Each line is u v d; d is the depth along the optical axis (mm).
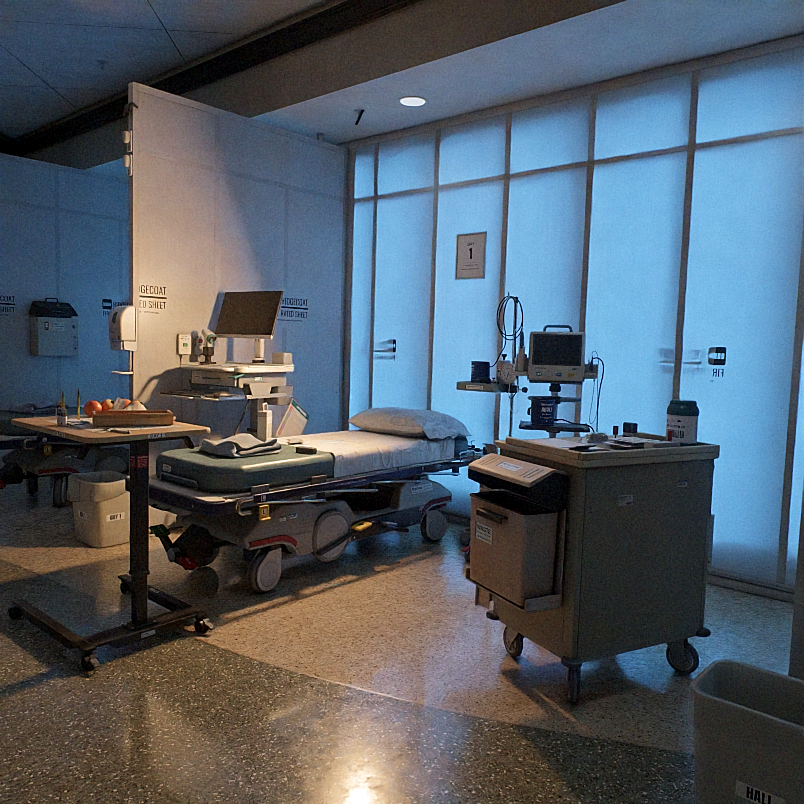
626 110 4015
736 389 3689
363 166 5400
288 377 5220
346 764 2079
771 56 3512
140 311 4311
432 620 3187
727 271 3693
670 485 2566
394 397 5291
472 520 2636
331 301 5483
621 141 4042
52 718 2281
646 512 2521
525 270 4497
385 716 2353
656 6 3190
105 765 2040
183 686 2516
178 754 2104
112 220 6666
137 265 4272
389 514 4080
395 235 5214
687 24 3356
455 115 4781
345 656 2795
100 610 3188
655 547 2558
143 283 4312
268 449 3595
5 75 5797
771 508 3601
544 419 3462
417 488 4298
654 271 3948
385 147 5242
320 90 4479
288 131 5041
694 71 3757
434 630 3075
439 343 4983
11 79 5884
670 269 3888
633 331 4044
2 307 6011
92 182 6499
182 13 4595
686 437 2650
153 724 2263
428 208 4996
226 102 5143
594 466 2372
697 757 1810
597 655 2471
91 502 4090
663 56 3728
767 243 3561
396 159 5176
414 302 5121
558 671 2719
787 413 3533
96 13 4632
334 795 1935
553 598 2419
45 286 6260
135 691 2470
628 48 3642
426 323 5053
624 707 2460
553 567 2434
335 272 5491
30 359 6214
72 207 6382
